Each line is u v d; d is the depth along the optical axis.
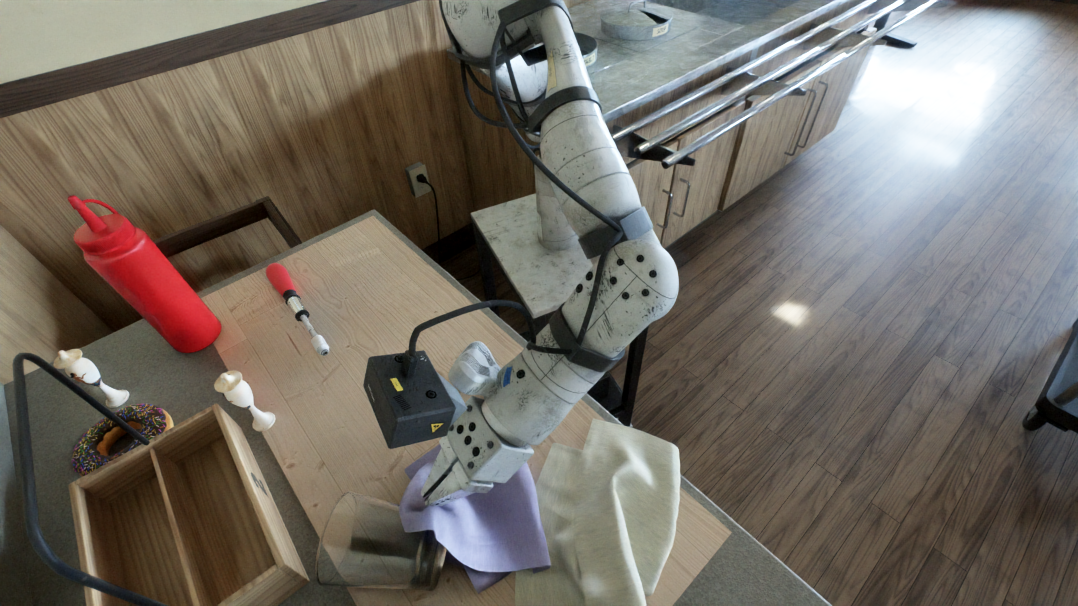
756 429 1.591
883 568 1.301
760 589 0.487
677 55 1.554
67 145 1.176
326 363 0.705
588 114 0.436
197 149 1.359
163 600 0.497
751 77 1.590
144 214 1.356
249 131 1.421
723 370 1.754
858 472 1.480
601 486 0.558
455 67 1.704
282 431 0.632
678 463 0.569
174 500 0.532
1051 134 2.737
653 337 1.872
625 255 0.395
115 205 1.301
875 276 2.041
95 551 0.494
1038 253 2.092
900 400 1.640
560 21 0.446
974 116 2.912
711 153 1.847
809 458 1.517
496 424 0.440
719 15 2.293
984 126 2.828
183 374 0.704
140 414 0.625
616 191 0.421
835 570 1.302
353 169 1.700
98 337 1.310
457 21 0.462
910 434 1.556
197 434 0.594
